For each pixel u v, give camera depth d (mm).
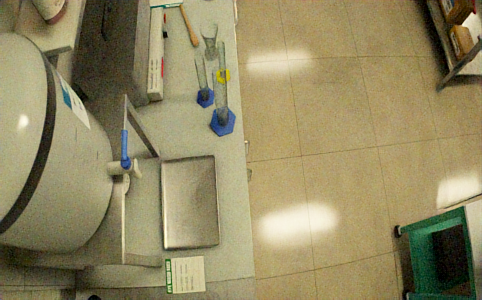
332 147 1928
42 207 379
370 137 1954
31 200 350
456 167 1911
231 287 871
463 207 1114
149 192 940
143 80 929
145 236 903
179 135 992
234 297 863
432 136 1970
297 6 2224
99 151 535
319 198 1840
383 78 2079
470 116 2028
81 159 458
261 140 1930
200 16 1120
